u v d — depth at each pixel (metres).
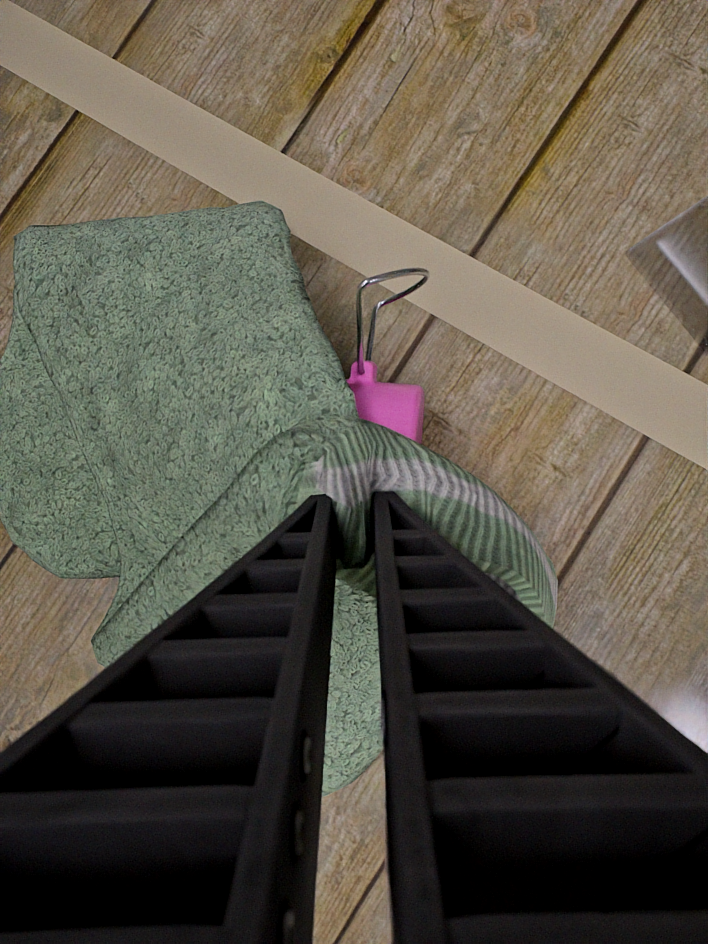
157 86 0.208
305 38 0.204
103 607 0.185
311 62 0.203
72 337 0.170
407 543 0.091
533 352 0.181
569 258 0.184
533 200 0.188
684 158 0.185
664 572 0.169
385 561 0.082
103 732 0.052
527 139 0.191
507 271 0.186
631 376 0.177
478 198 0.190
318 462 0.111
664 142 0.186
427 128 0.195
